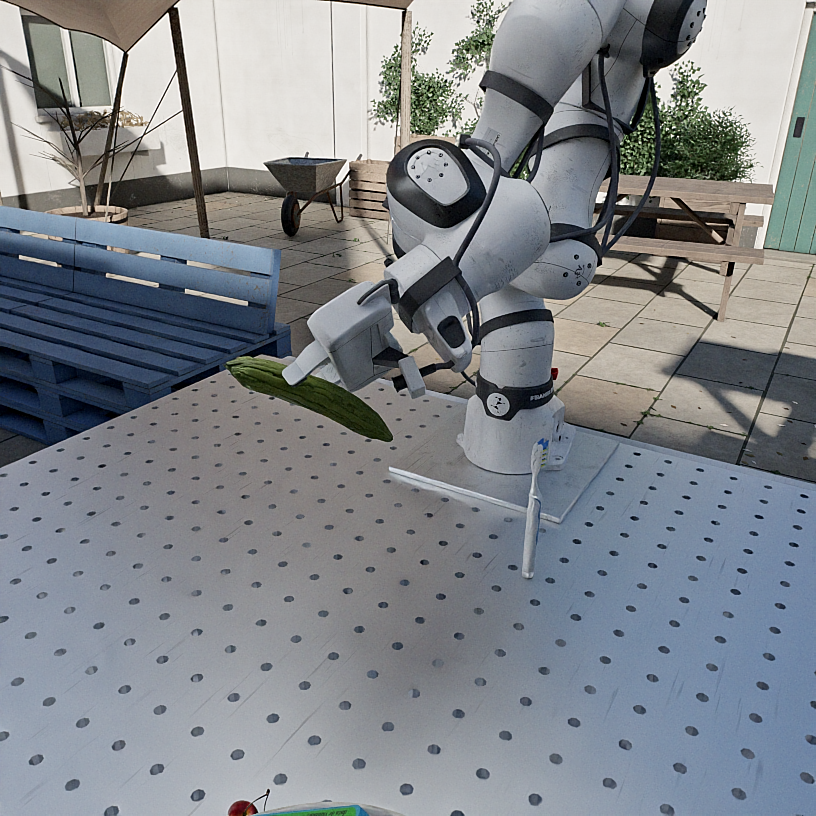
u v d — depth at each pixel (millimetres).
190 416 1356
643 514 1081
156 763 683
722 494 1136
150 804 645
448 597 904
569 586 927
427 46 7519
